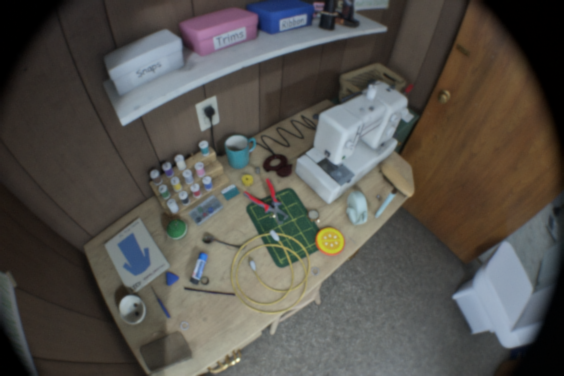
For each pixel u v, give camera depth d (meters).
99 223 0.780
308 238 0.820
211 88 0.730
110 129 0.587
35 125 0.402
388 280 1.489
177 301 0.708
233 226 0.837
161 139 0.744
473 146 1.040
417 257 1.564
